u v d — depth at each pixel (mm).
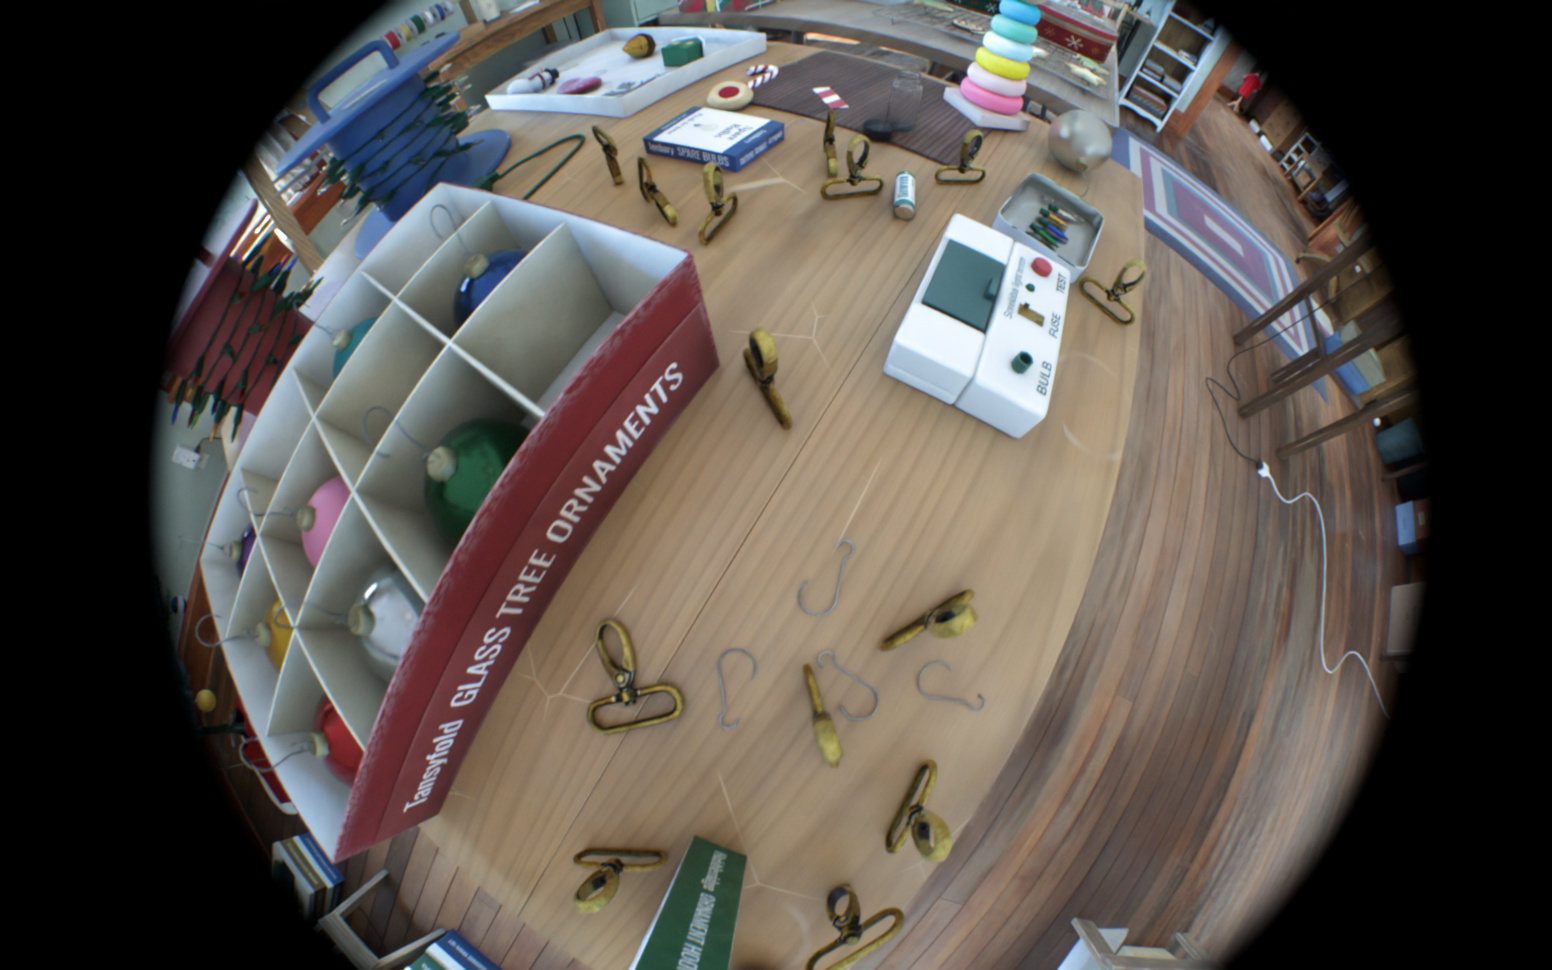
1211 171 1606
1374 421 1057
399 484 148
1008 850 722
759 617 188
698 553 196
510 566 144
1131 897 636
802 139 283
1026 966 604
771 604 190
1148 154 1516
